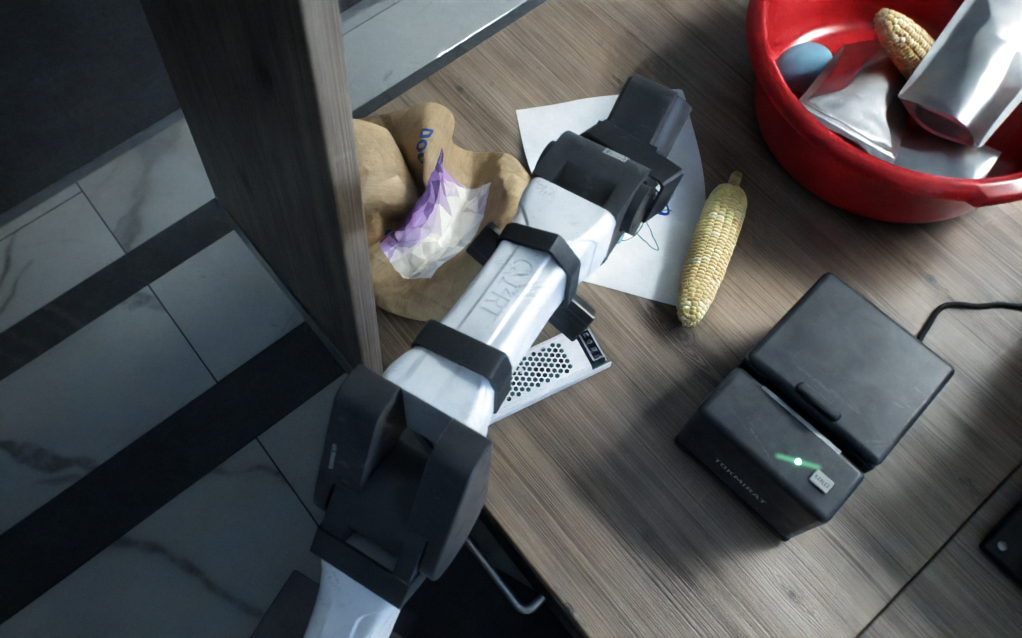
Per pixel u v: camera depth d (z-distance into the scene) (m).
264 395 1.587
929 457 0.787
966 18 0.853
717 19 1.020
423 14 1.996
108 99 1.885
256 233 0.805
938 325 0.845
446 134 0.887
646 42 1.005
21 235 1.738
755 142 0.942
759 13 0.840
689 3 1.031
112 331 1.644
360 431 0.431
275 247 0.765
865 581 0.739
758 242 0.887
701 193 0.910
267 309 1.664
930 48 0.857
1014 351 0.833
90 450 1.542
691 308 0.811
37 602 1.428
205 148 0.772
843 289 0.717
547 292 0.479
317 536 0.483
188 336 1.639
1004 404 0.809
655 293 0.860
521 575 1.445
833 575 0.742
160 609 1.423
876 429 0.664
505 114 0.960
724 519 0.763
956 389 0.816
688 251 0.853
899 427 0.664
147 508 1.496
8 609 1.424
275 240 0.746
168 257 1.715
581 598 0.734
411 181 0.872
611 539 0.755
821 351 0.692
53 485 1.514
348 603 0.496
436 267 0.836
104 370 1.609
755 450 0.669
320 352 1.624
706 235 0.841
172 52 0.656
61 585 1.440
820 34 1.005
